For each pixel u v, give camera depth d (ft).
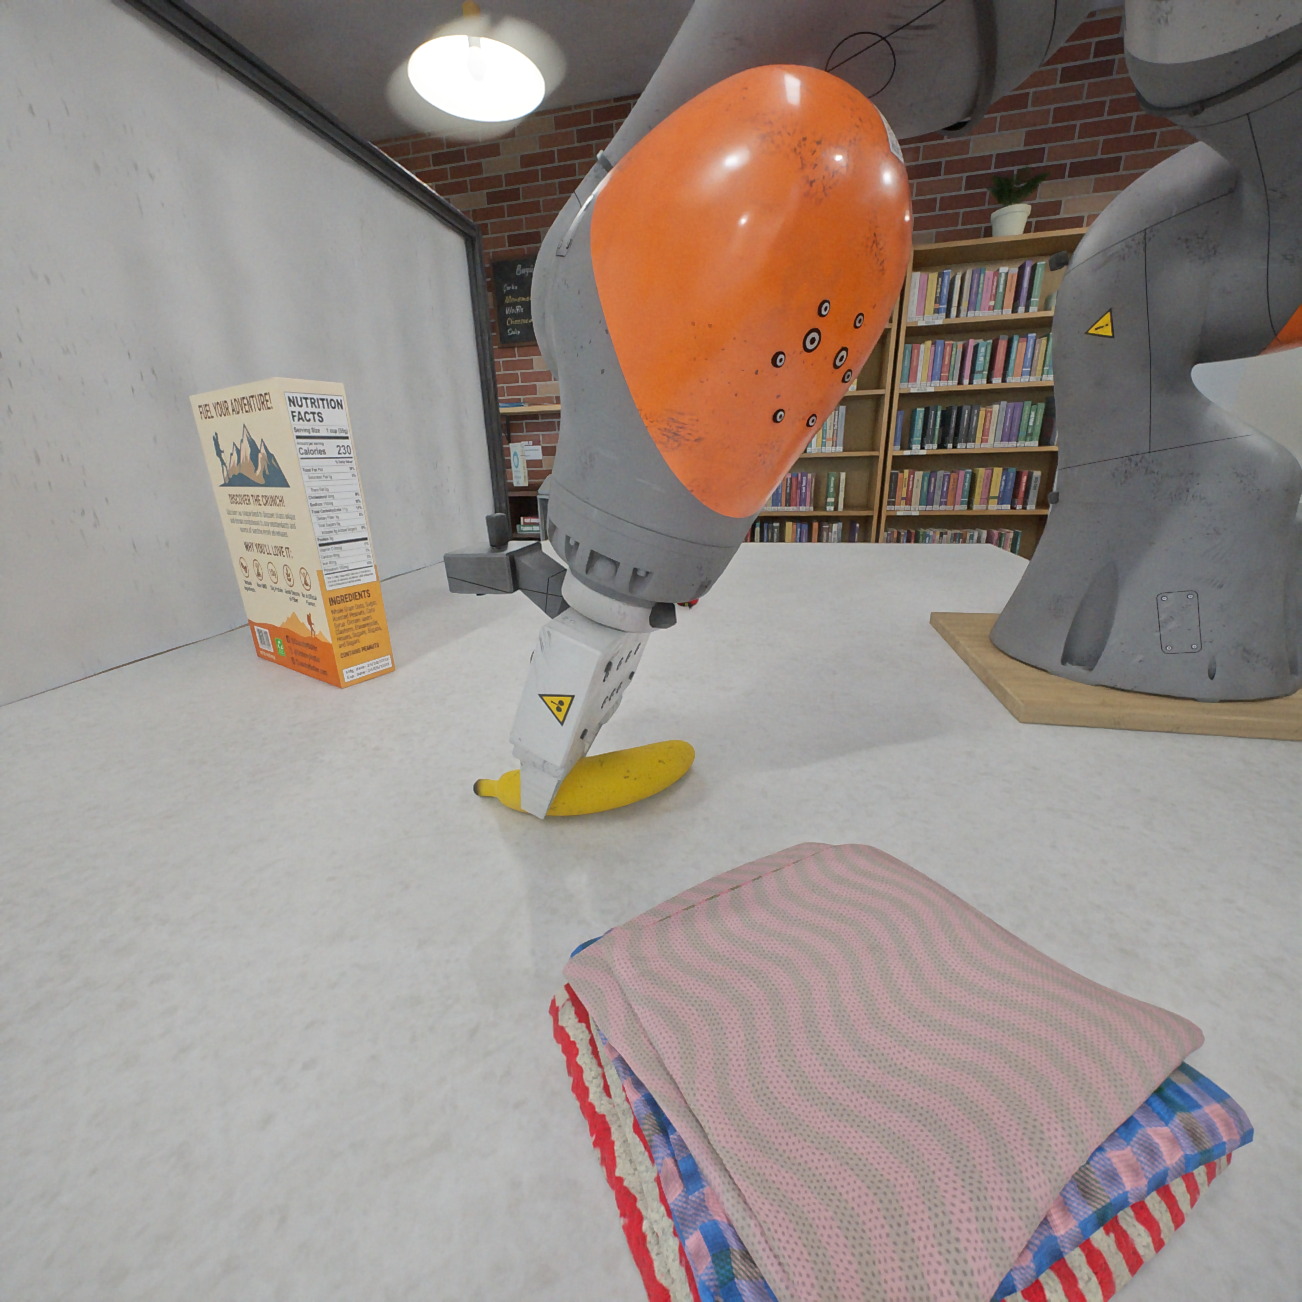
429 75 5.355
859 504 10.769
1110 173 8.539
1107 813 1.173
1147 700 1.550
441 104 5.613
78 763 1.495
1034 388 9.118
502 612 2.864
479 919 0.948
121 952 0.903
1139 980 0.807
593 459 0.777
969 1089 0.575
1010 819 1.163
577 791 1.155
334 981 0.842
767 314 0.630
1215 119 1.145
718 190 0.591
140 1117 0.672
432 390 4.210
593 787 1.159
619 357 0.697
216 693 1.935
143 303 2.269
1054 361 1.762
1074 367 1.670
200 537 2.529
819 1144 0.540
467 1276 0.533
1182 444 1.511
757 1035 0.642
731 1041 0.637
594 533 0.817
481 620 2.731
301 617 1.960
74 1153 0.638
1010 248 8.624
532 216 10.538
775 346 0.655
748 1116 0.560
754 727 1.585
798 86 0.566
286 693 1.918
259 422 1.747
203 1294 0.526
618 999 0.697
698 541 0.816
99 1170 0.622
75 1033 0.775
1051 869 1.023
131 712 1.803
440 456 4.348
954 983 0.697
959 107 0.791
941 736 1.506
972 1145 0.520
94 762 1.498
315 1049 0.744
